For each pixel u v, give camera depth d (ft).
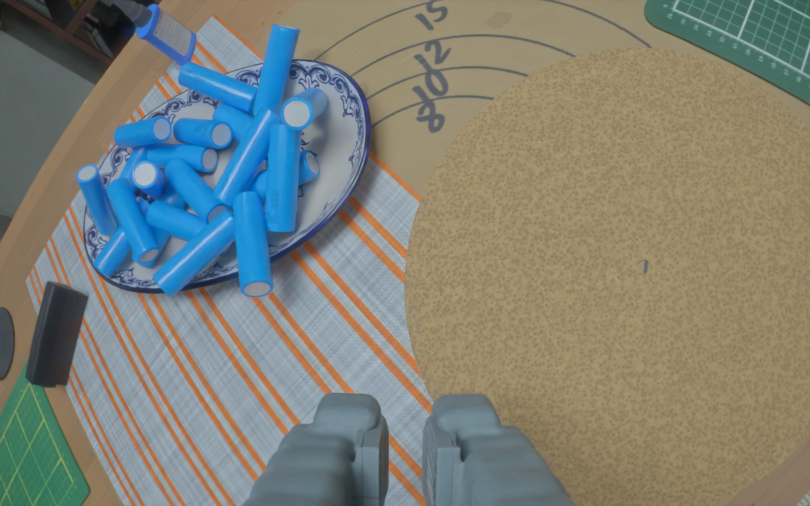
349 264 1.260
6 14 4.356
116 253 1.406
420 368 1.127
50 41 4.970
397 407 1.140
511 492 0.506
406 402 1.135
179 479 1.304
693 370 0.930
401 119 1.307
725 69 1.032
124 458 1.393
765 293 0.908
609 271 1.038
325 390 1.209
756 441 0.847
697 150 1.022
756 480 0.825
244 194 1.227
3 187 4.981
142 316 1.474
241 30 1.609
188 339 1.388
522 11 1.258
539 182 1.131
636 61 1.112
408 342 1.165
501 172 1.167
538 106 1.172
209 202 1.276
